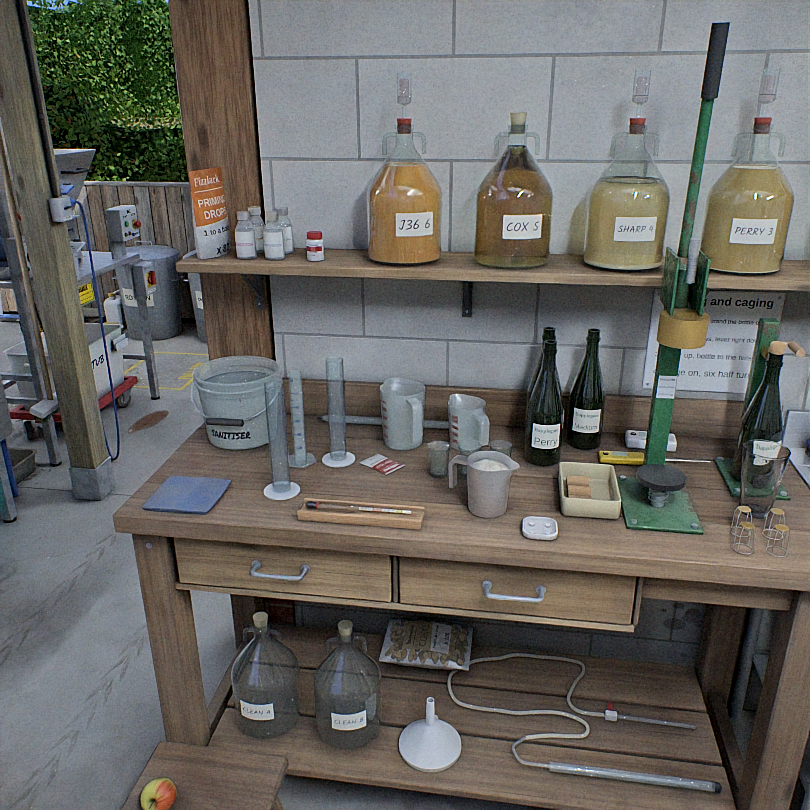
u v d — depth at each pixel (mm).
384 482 1709
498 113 1727
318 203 1870
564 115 1708
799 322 1804
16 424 4230
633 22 1618
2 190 3261
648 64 1644
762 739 1606
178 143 6529
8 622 2644
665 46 1626
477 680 2122
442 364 1984
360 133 1791
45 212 2940
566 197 1775
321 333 2002
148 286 4222
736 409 1881
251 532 1545
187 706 1807
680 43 1619
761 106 1642
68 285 3103
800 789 2001
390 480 1717
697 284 1451
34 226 2970
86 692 2332
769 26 1583
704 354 1862
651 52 1634
